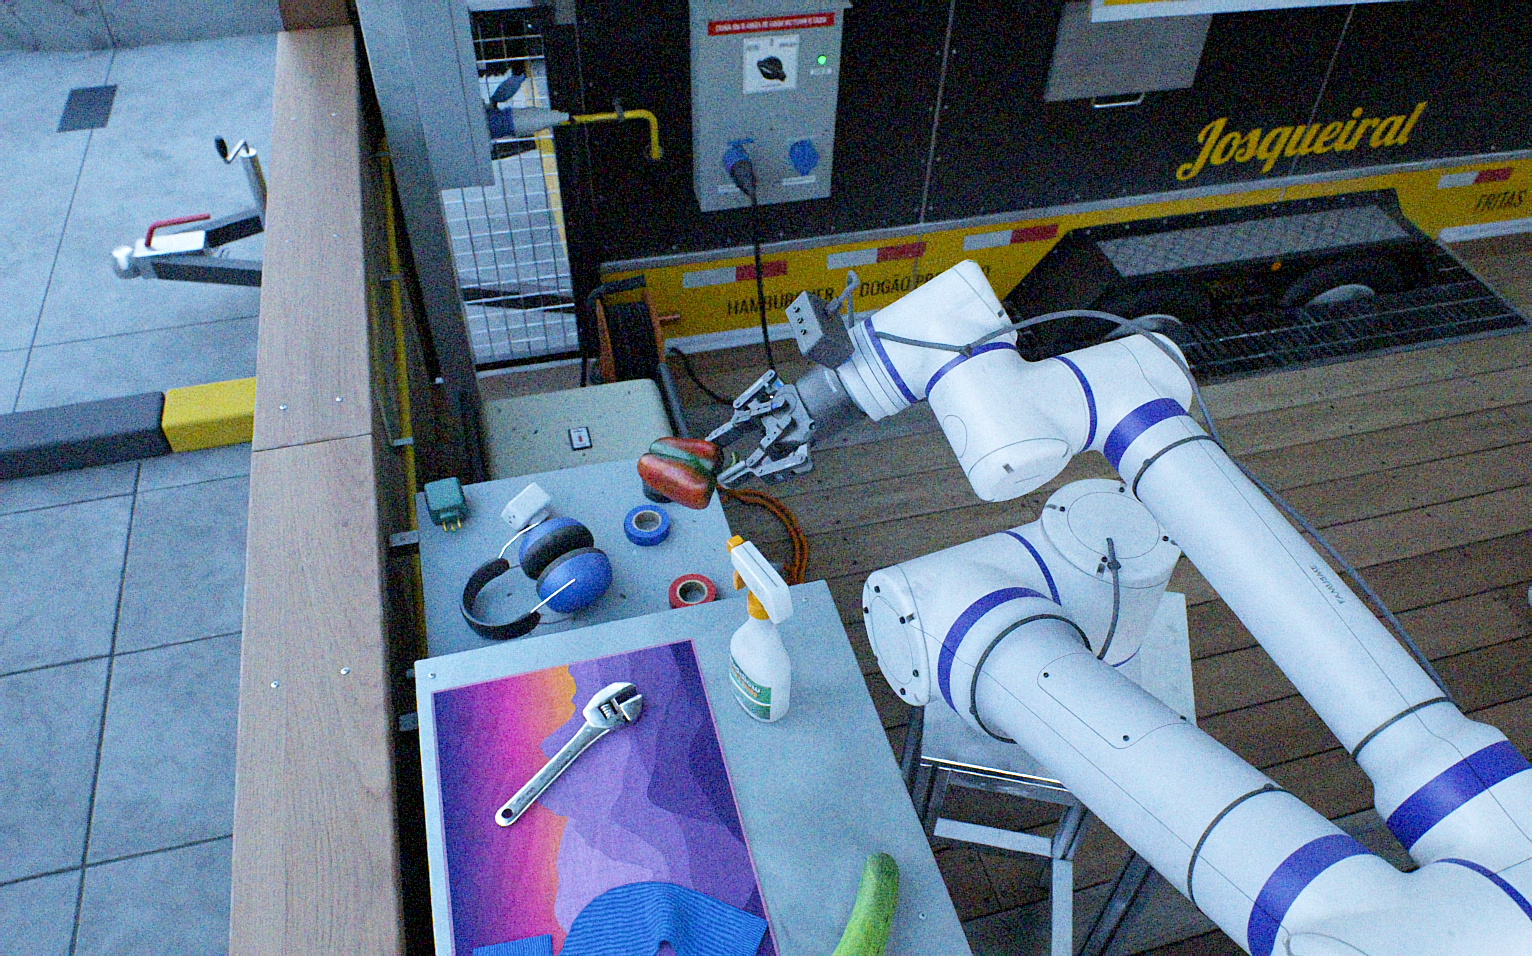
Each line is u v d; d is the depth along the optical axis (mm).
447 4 2110
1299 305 3650
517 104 5178
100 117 4949
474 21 2527
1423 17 3245
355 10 2483
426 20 2119
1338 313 3762
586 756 1256
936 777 1436
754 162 2851
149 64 5314
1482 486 3056
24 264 4191
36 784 2259
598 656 1351
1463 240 3913
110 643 2505
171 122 4947
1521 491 3051
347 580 1388
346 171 2031
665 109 2795
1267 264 3432
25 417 2843
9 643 2490
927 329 1121
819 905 1152
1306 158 3501
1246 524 996
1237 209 3564
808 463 1169
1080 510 1321
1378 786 885
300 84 2247
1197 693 2546
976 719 1161
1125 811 957
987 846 2123
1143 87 3119
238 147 3313
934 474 2992
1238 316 3540
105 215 4433
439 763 1242
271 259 1838
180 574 2648
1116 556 1273
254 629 1332
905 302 1144
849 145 3012
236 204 4519
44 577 2621
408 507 1817
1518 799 813
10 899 2096
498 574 1510
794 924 1137
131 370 3805
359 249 1868
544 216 4558
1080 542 1286
